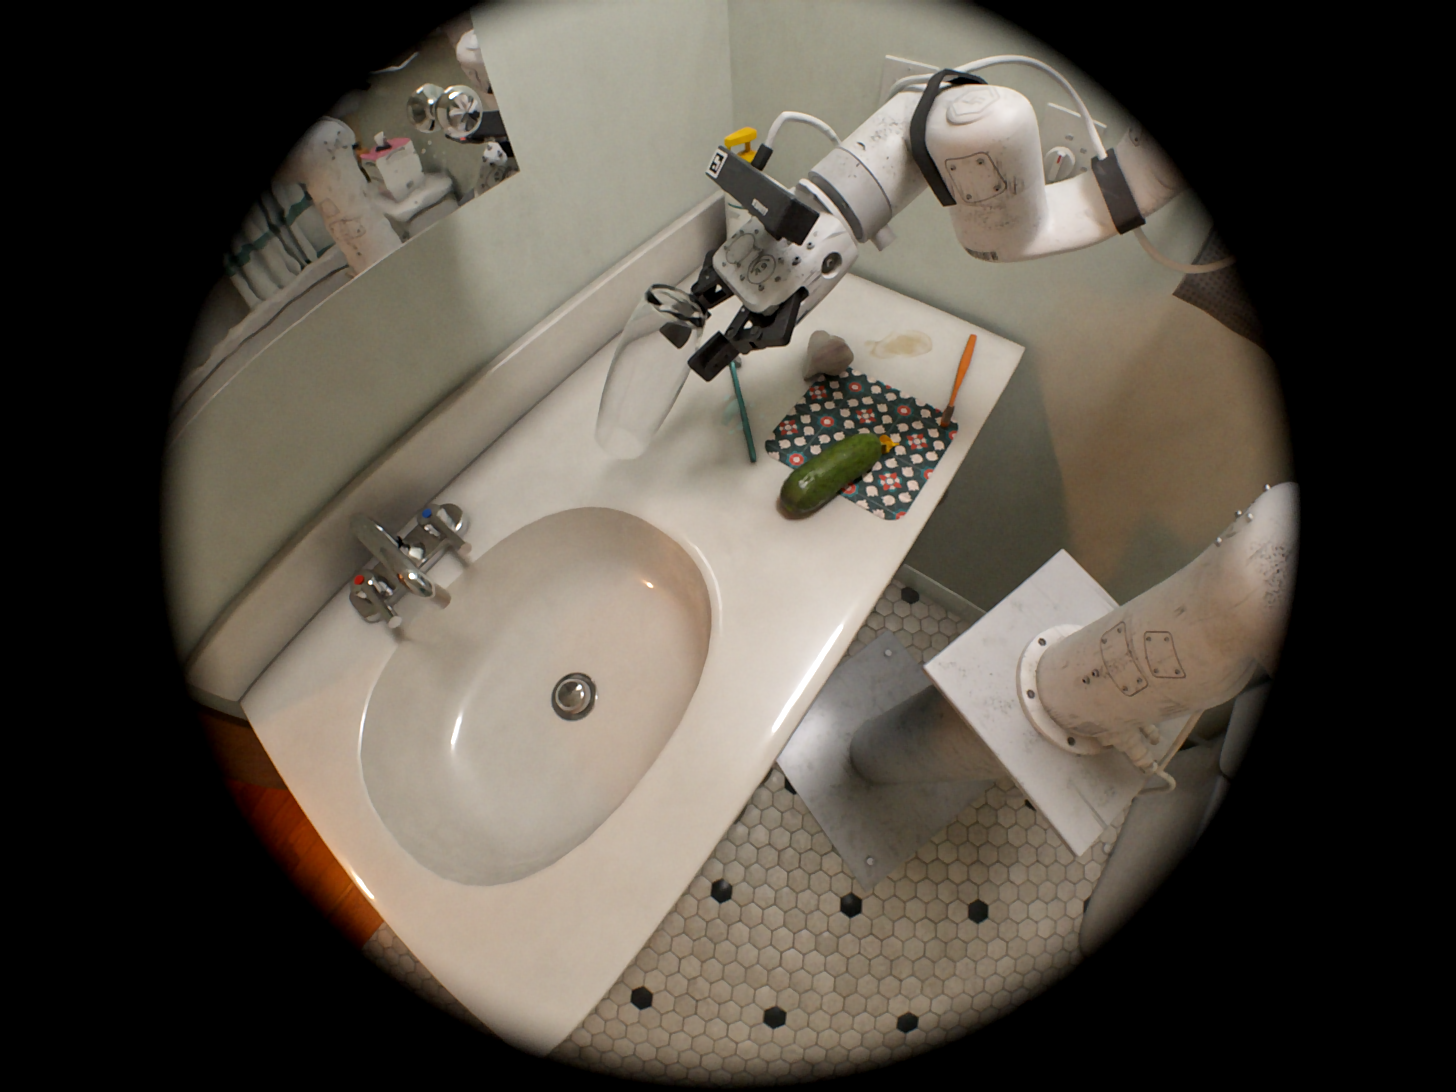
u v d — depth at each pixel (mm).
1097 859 1055
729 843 1144
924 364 673
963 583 1257
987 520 1028
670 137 631
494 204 493
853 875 1094
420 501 591
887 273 753
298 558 485
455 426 580
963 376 650
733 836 1151
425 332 508
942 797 1153
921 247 686
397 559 431
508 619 647
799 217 329
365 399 489
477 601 600
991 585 1186
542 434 647
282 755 458
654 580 666
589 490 600
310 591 516
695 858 409
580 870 407
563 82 471
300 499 479
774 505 576
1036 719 431
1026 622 486
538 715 607
